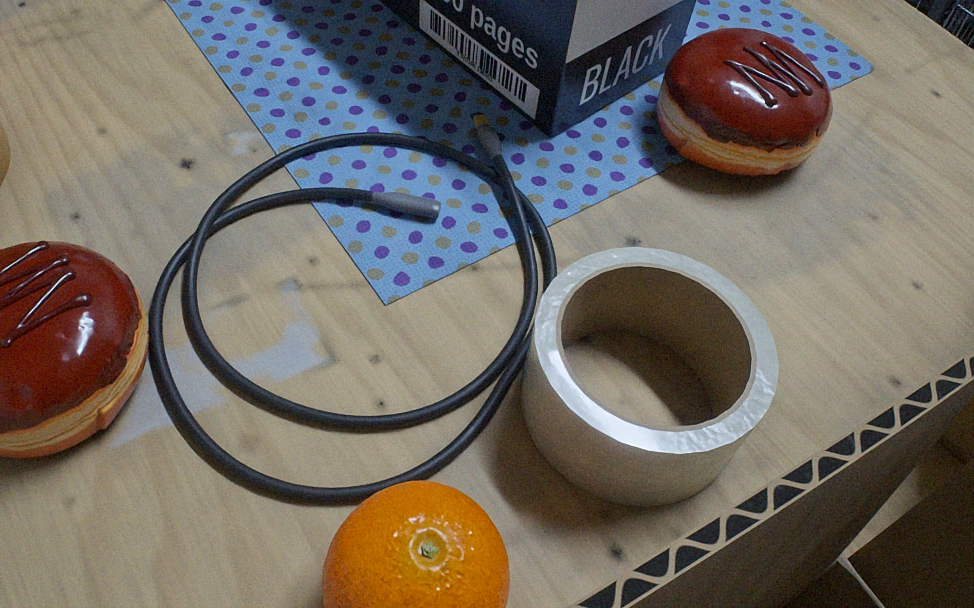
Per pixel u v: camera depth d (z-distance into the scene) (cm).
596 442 28.8
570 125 44.2
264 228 38.9
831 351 36.6
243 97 44.3
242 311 36.0
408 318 36.3
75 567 28.9
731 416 28.8
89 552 29.3
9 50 45.8
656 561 9.2
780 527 10.3
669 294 33.7
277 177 41.0
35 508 30.1
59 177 40.1
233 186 39.3
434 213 39.2
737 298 32.0
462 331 36.0
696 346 34.6
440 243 38.9
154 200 39.6
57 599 28.2
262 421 32.8
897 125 46.4
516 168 42.3
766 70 40.6
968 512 13.8
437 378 34.5
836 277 39.2
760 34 42.8
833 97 47.5
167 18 48.2
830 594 17.7
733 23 51.2
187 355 34.5
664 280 33.2
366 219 39.6
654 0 41.5
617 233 40.1
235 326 35.5
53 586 28.4
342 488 30.8
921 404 10.7
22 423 28.5
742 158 40.7
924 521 14.7
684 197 41.9
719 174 43.0
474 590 24.6
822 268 39.5
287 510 30.7
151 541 29.7
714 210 41.4
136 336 31.6
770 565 12.0
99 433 32.1
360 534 25.1
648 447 27.8
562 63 39.9
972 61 50.9
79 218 38.6
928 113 47.3
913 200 42.8
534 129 44.2
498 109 45.0
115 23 47.7
